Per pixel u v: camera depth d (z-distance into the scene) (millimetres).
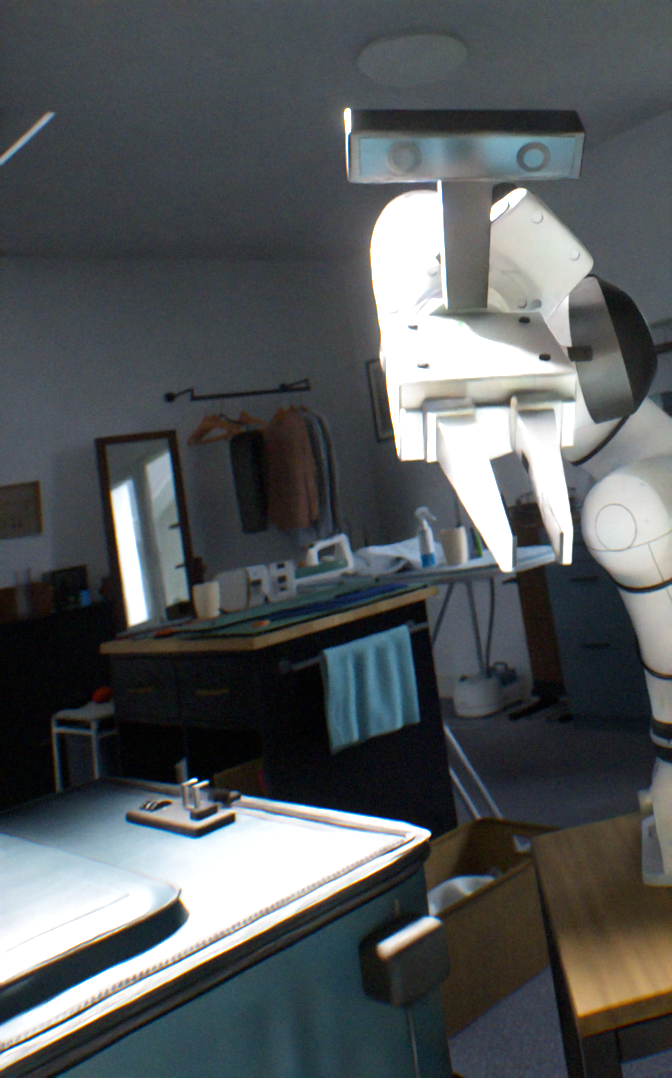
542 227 580
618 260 4852
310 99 3744
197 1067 475
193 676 2753
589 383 670
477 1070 2036
